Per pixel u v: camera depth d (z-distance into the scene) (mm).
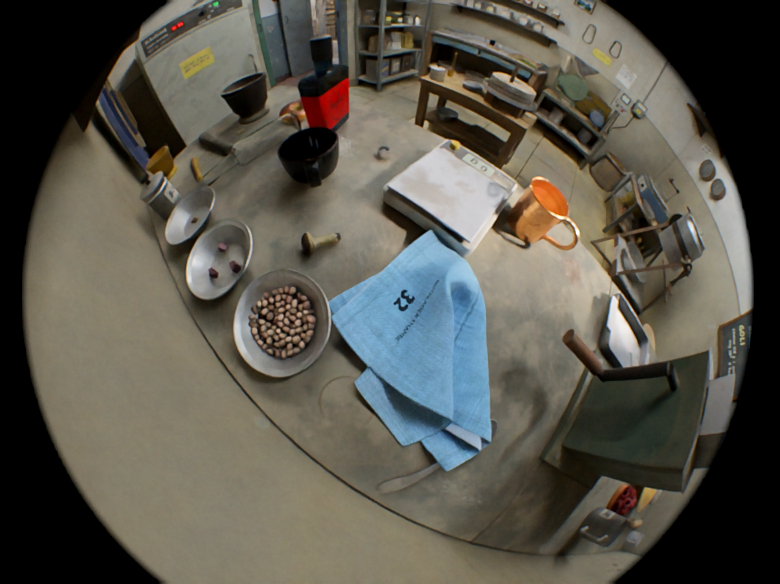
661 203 846
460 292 294
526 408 273
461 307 300
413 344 268
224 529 61
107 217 143
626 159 1355
